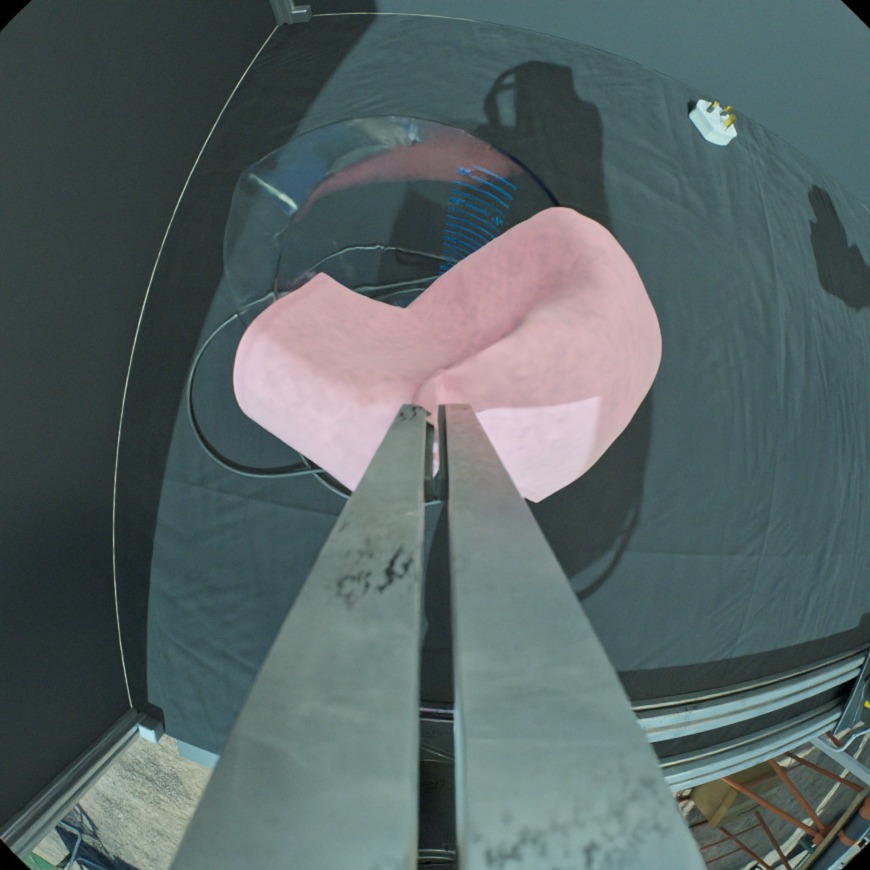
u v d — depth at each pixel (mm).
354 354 126
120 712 220
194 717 242
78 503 202
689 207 266
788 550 264
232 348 250
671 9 181
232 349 250
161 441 246
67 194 137
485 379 98
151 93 162
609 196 263
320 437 107
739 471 263
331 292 152
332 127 256
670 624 258
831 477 268
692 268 264
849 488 270
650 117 268
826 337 271
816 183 279
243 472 245
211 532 247
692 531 260
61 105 99
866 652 246
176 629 244
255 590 247
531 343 95
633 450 259
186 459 247
